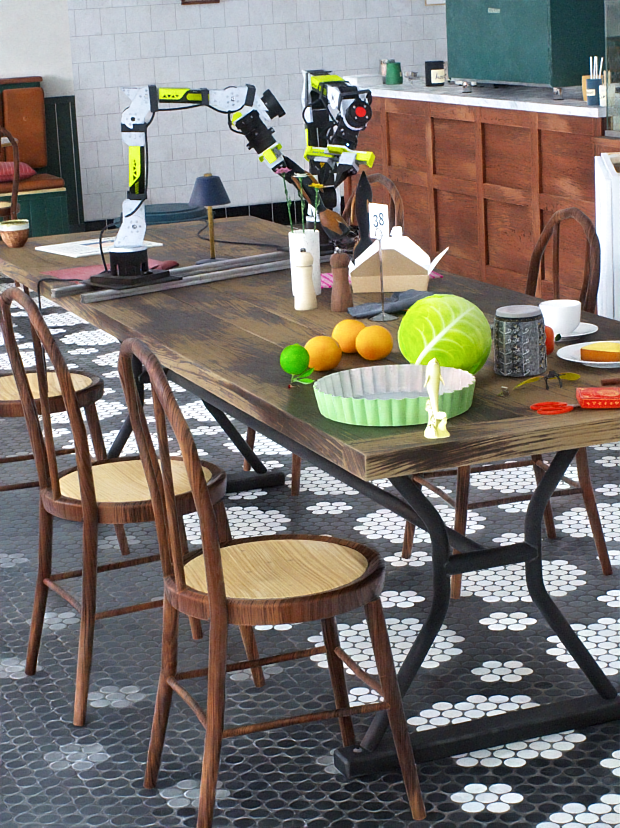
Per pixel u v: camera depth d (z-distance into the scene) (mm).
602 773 3475
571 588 4522
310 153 4631
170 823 3364
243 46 11163
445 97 8911
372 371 3290
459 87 9463
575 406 3109
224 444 6119
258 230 5552
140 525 5248
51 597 4662
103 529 5228
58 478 3845
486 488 5436
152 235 5567
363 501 5370
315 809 3391
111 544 5082
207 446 6105
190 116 11127
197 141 11174
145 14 10900
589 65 8159
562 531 4983
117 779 3565
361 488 4088
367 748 3533
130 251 4512
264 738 3723
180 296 4445
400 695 3289
